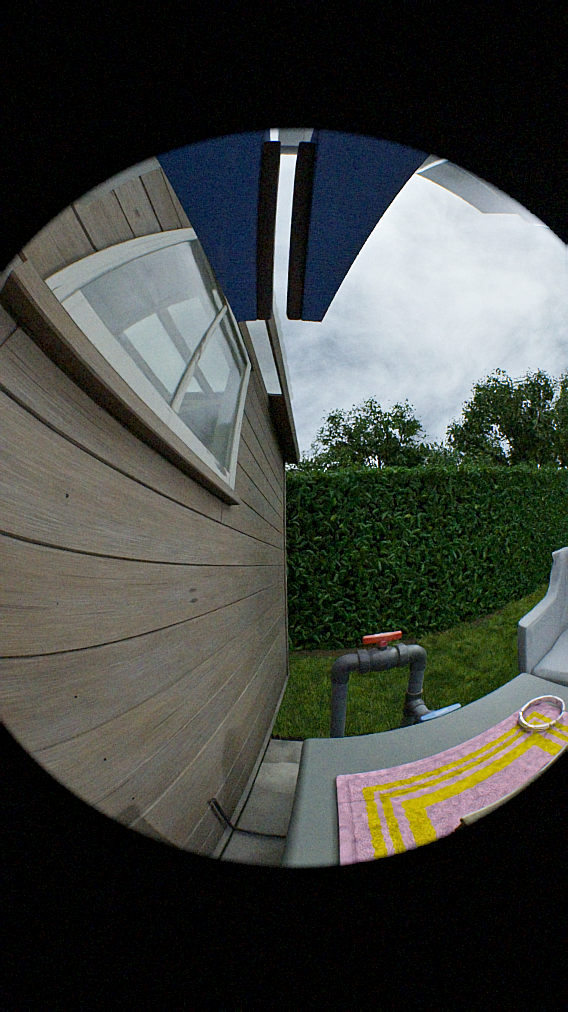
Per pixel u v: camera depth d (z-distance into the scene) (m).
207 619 0.418
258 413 1.026
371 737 0.140
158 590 0.280
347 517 2.319
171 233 0.125
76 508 0.150
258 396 1.030
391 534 2.234
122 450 0.226
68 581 0.123
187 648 0.315
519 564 1.790
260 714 0.593
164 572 0.305
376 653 0.471
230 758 0.266
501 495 2.082
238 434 0.660
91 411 0.162
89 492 0.171
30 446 0.084
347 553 2.163
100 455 0.187
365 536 2.180
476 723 0.085
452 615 1.742
